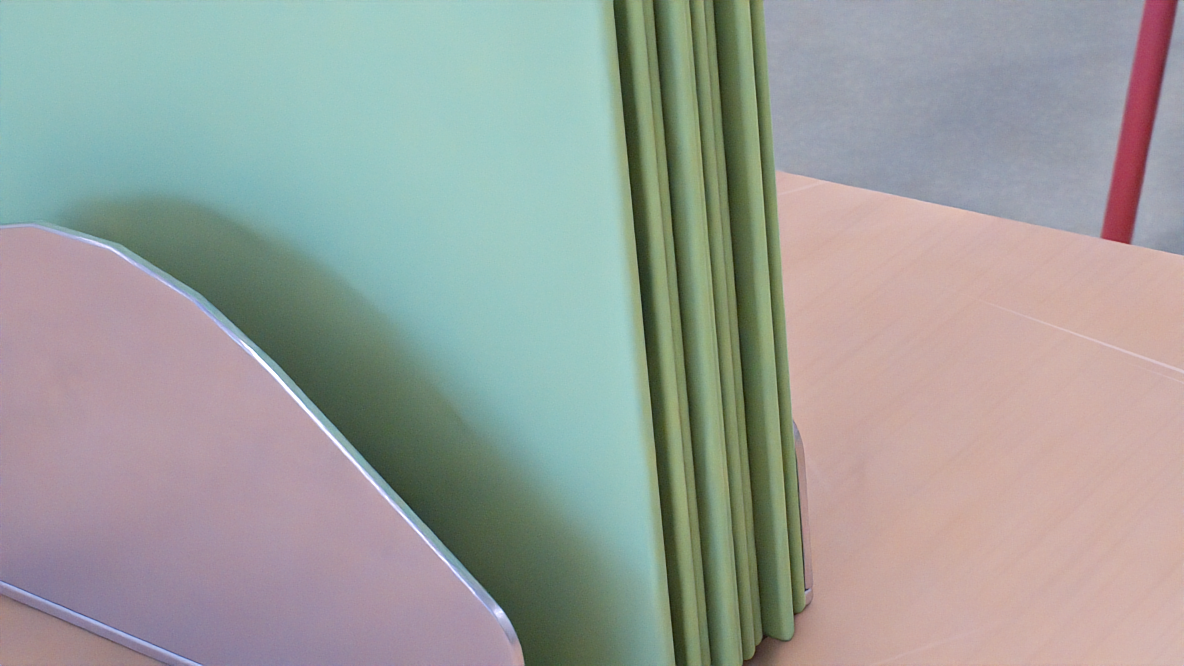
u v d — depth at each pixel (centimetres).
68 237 39.5
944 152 245.7
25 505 43.0
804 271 52.3
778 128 253.8
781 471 39.6
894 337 49.6
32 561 43.5
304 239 39.7
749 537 39.9
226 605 40.6
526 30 35.2
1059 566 42.5
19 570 43.9
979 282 51.2
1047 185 237.7
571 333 37.0
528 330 37.5
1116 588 41.8
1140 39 193.0
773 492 39.7
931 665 40.5
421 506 40.4
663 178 36.3
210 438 39.2
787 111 257.1
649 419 36.9
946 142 247.6
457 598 37.1
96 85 41.3
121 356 39.8
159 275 38.5
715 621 39.4
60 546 42.8
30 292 40.6
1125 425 46.1
